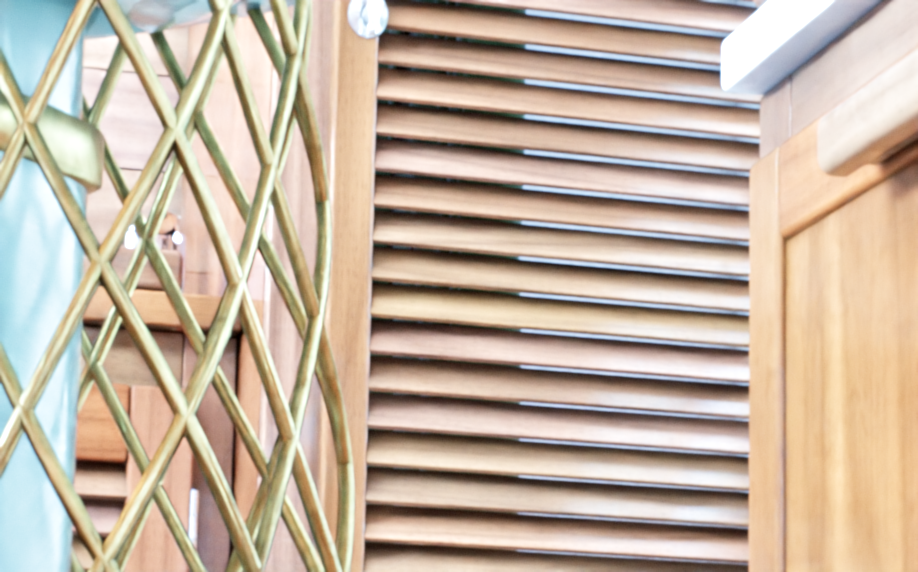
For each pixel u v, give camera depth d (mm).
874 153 1033
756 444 1211
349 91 1873
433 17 1907
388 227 1871
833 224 1141
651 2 1960
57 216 1317
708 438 1910
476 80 1915
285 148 1366
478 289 1971
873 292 1089
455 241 1879
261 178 1234
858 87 1160
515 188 1910
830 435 1129
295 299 1350
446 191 1890
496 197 1899
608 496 1885
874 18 1145
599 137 1929
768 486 1191
